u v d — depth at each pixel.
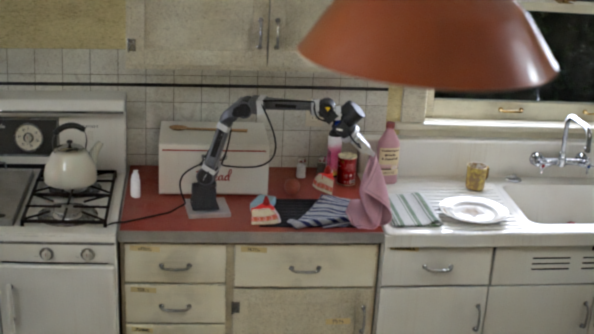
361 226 3.330
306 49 1.443
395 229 3.364
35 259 3.216
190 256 3.312
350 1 1.410
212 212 3.380
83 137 3.680
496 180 3.864
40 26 3.616
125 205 3.445
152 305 3.366
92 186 3.526
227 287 3.387
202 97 3.760
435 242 3.332
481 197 3.612
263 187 3.564
